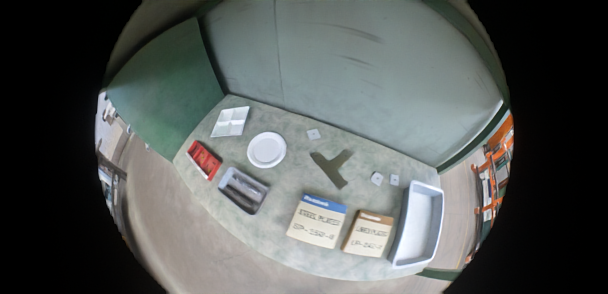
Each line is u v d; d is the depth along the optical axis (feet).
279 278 0.923
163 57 0.669
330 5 0.729
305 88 1.785
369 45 0.926
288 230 0.988
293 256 0.873
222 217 1.060
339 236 1.018
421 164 1.488
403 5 0.377
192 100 1.621
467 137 0.678
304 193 1.237
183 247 0.781
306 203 1.171
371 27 0.759
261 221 1.109
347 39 0.985
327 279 0.918
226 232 1.322
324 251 0.913
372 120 1.680
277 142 1.740
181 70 1.136
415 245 0.689
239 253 1.128
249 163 1.535
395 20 0.562
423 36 0.494
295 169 1.516
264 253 0.867
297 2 0.787
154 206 1.003
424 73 0.772
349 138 1.808
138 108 0.513
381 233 0.894
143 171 1.404
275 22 1.068
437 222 0.694
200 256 0.830
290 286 0.824
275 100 2.294
